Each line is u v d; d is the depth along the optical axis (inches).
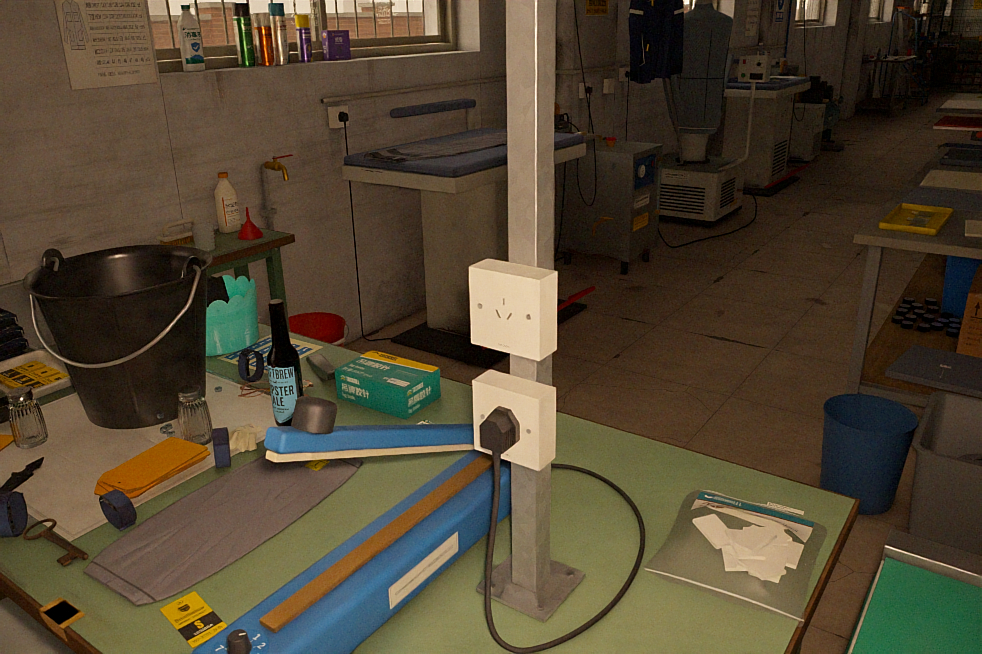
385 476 47.78
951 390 100.44
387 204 146.39
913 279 142.65
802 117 279.66
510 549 40.92
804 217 226.20
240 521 43.45
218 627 35.99
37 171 94.19
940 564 38.31
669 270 181.89
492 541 34.24
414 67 145.11
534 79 28.95
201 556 40.63
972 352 108.84
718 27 206.12
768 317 152.37
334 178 134.18
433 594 37.83
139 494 45.77
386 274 150.00
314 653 31.76
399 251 151.80
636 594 37.49
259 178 121.33
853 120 427.13
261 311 126.79
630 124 223.09
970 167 137.09
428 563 37.35
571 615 36.27
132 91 101.96
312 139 128.50
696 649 34.12
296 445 30.36
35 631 64.71
